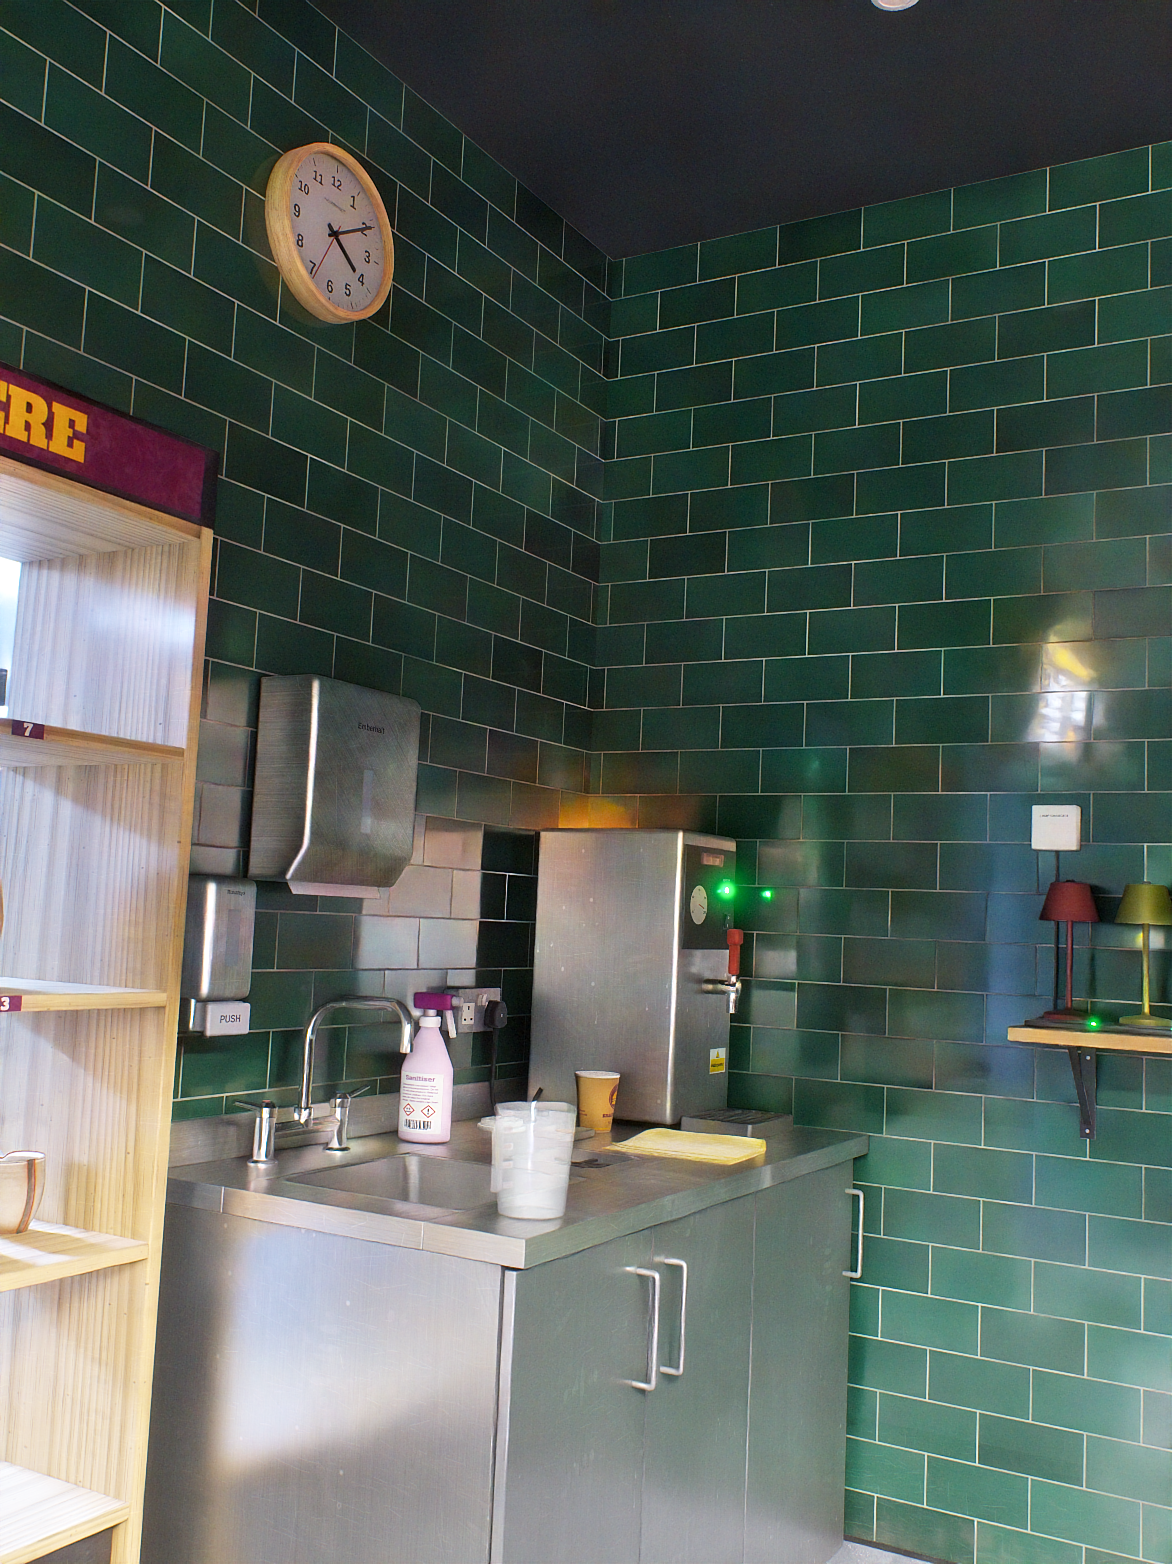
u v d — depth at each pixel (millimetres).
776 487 3252
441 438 2914
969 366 3060
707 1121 2850
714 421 3349
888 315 3163
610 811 3373
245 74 2443
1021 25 2559
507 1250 1871
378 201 2678
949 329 3090
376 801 2508
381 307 2752
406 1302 1939
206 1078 2339
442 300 2923
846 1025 3037
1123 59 2644
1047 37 2590
